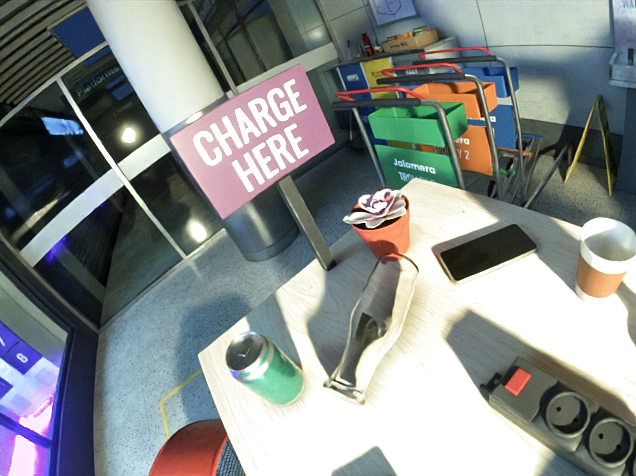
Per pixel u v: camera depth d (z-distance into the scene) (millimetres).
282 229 2352
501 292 371
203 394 1580
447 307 393
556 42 1356
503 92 1229
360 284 493
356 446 297
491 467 222
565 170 1772
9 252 1810
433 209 564
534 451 213
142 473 1238
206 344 1908
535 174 1881
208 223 3515
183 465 541
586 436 173
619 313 262
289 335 468
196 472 515
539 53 1510
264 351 319
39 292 2003
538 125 1892
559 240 384
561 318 302
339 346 416
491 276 398
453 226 507
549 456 201
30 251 2166
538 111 1817
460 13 1760
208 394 1568
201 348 1895
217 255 2797
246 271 2388
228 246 2842
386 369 361
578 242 364
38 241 2406
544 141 1932
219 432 638
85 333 2385
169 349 2010
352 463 282
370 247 503
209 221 3550
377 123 1304
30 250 2174
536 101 1778
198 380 1679
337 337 430
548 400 216
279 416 361
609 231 272
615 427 162
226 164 384
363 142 3508
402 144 2730
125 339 2345
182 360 1869
